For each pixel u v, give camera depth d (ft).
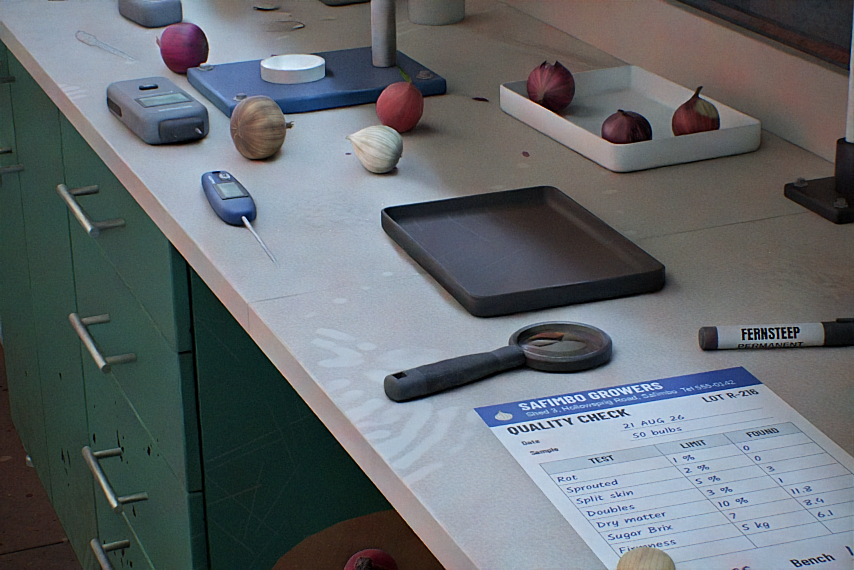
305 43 7.740
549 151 6.299
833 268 5.238
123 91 6.685
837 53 6.143
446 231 5.556
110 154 6.484
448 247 5.430
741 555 3.765
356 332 4.882
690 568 3.721
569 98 6.629
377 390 4.544
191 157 6.319
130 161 6.291
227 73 7.091
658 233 5.532
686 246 5.425
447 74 7.241
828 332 4.706
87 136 6.816
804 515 3.914
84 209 7.558
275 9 8.323
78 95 7.070
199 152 6.369
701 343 4.710
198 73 7.100
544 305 4.984
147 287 6.669
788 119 6.316
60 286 8.376
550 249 5.397
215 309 6.386
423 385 4.477
